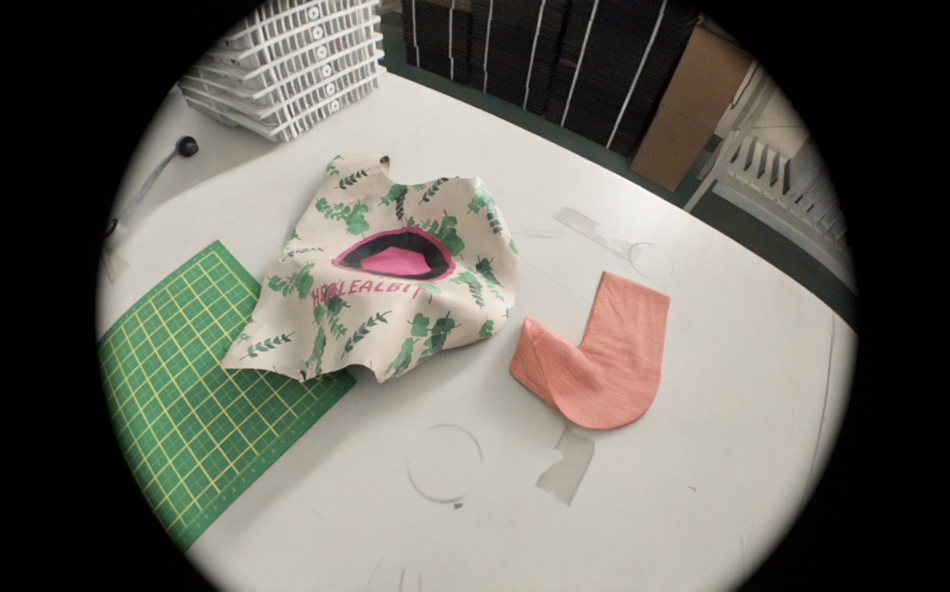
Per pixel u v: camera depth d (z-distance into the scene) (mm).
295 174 488
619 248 459
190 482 275
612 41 1365
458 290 342
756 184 1235
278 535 267
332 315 303
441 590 258
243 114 502
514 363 350
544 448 323
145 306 359
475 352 367
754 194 1224
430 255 423
